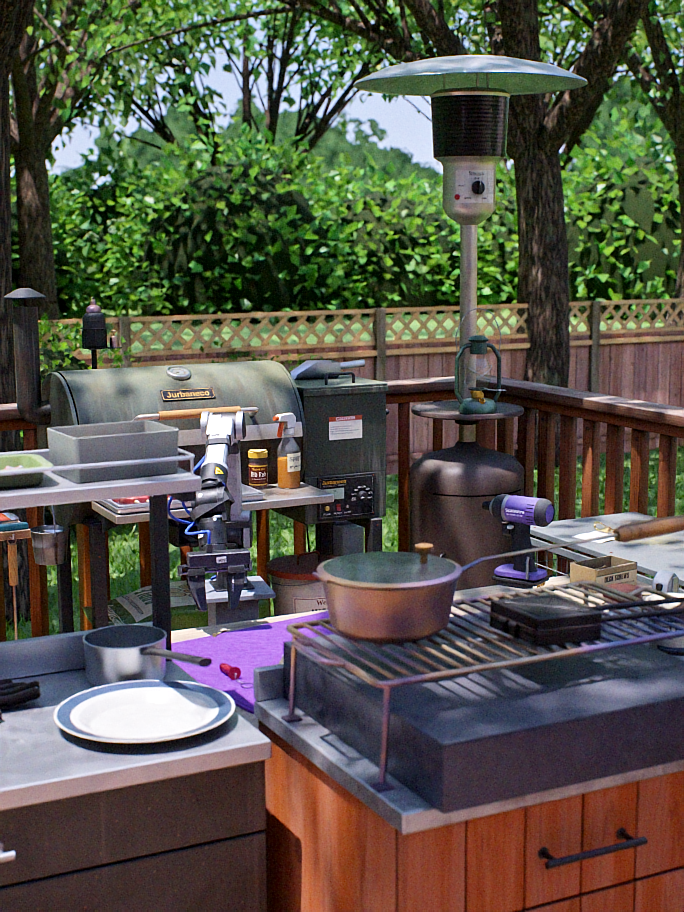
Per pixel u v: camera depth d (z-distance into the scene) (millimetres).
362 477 4524
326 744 1911
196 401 4227
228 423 2958
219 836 1938
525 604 1923
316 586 4564
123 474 2076
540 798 1776
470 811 1728
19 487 2016
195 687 2090
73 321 10717
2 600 4694
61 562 4245
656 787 1882
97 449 2048
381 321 11912
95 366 4612
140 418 4065
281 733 2008
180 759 1870
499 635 1933
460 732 1705
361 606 1862
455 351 12291
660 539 4057
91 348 4557
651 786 1877
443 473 4755
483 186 4655
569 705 1799
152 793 1881
